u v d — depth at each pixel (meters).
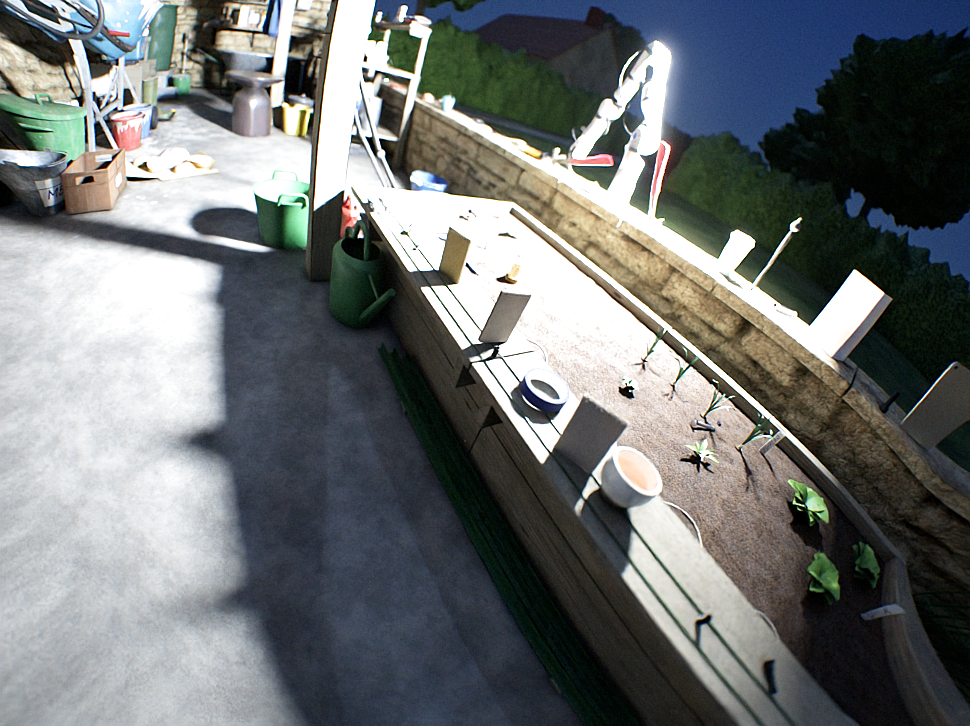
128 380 0.812
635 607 0.422
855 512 0.716
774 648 0.371
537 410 0.649
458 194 2.391
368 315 1.187
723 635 0.390
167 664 0.388
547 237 1.588
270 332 1.144
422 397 1.111
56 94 1.709
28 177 0.979
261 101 2.611
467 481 0.956
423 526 0.820
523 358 0.759
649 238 1.315
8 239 0.929
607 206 1.491
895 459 0.708
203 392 0.889
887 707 0.366
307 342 1.166
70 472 0.545
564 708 0.568
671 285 1.276
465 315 0.819
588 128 1.686
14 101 1.045
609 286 1.350
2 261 0.846
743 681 0.327
